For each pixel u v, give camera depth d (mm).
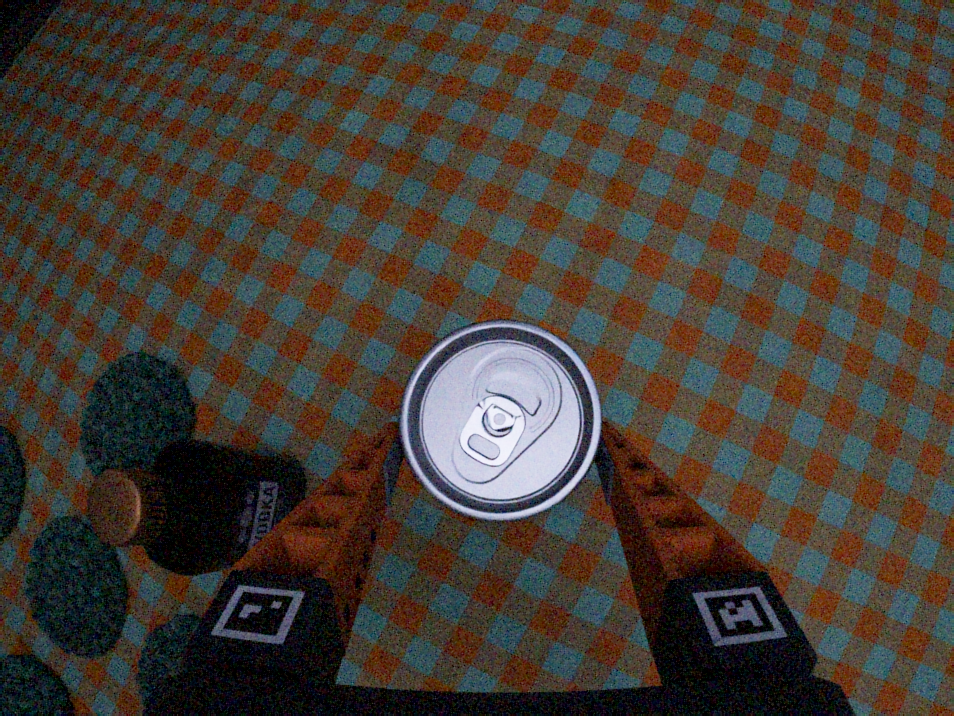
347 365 333
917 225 309
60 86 446
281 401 332
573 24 376
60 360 364
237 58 411
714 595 87
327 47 399
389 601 297
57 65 457
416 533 304
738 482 289
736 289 315
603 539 291
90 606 303
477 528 301
